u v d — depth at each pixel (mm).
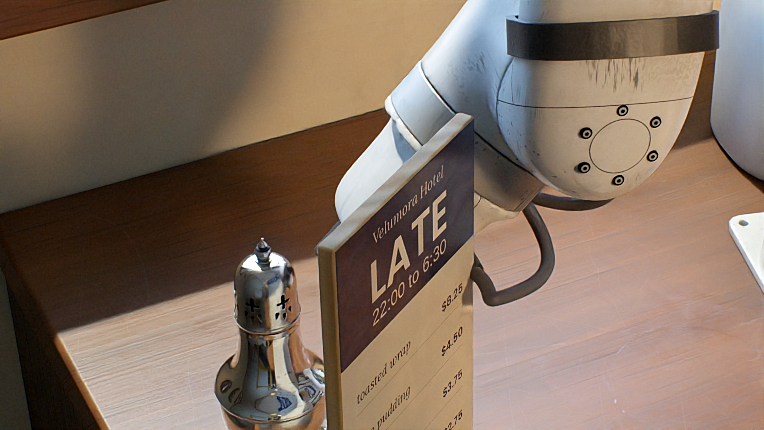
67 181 1068
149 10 1033
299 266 1003
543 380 919
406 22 1117
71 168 1064
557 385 916
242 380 840
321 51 1100
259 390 836
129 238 1028
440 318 754
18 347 1102
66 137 1052
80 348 949
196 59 1064
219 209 1049
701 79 1155
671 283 982
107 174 1078
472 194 747
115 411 907
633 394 909
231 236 1027
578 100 711
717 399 904
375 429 729
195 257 1012
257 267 812
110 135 1065
